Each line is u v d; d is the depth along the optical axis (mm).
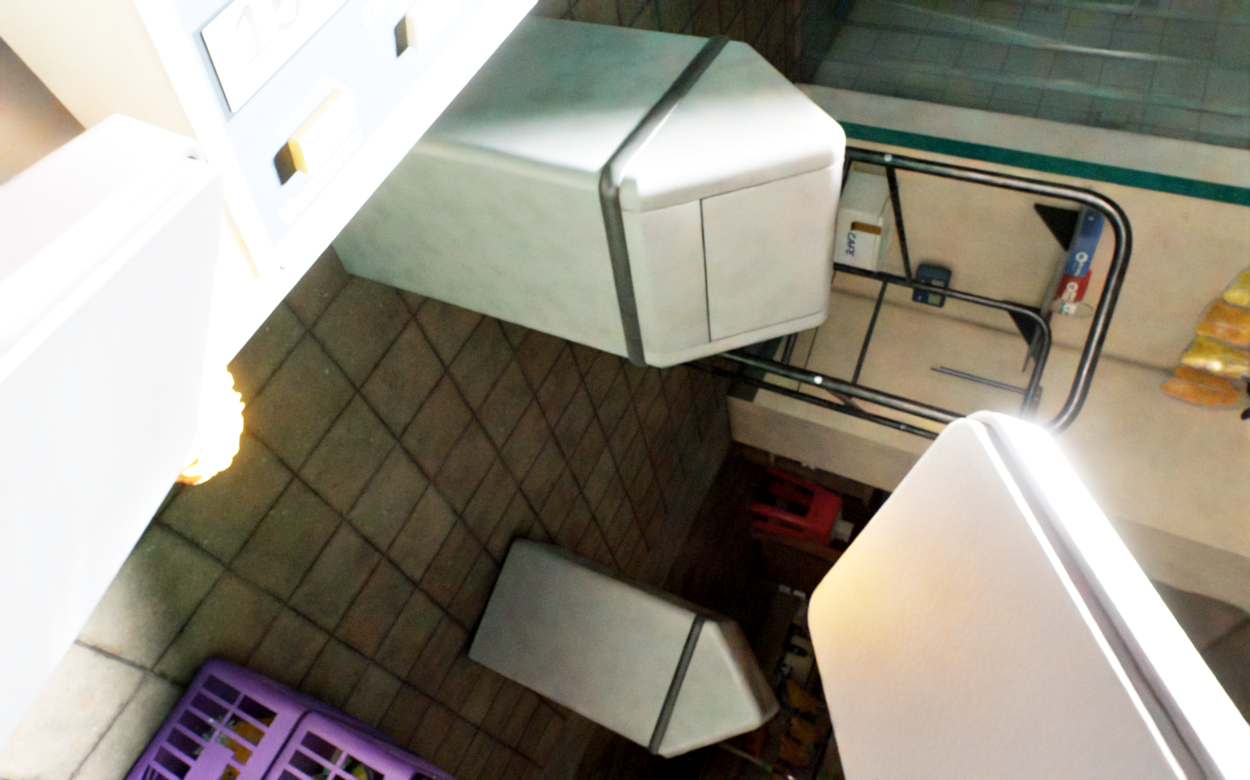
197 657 1424
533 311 1267
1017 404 3738
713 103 1059
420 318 1716
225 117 202
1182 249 3161
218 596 1428
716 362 3744
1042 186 1537
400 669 2044
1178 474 3422
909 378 3917
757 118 1024
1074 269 3141
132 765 1362
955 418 1552
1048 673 55
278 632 1596
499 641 2298
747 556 5811
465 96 1152
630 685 2150
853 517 5603
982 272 3732
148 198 50
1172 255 3203
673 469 3623
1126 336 3645
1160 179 2964
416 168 1139
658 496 3541
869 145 3448
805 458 4209
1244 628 5060
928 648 67
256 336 1341
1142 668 51
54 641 53
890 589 75
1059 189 1525
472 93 1155
